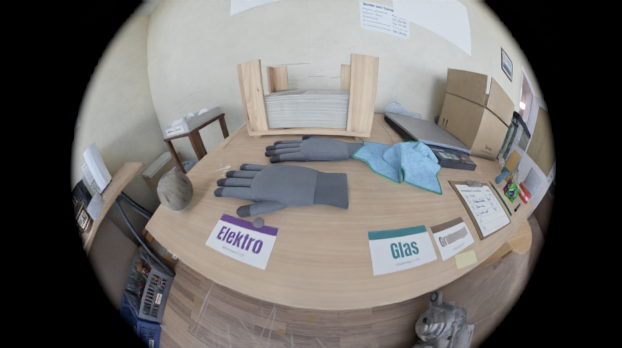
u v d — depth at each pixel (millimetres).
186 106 752
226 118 832
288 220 181
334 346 295
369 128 352
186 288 436
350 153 288
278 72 482
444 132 395
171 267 510
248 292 99
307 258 138
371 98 300
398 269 114
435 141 302
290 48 544
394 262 123
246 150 347
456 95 343
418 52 434
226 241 147
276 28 458
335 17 401
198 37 402
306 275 122
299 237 160
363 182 239
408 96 629
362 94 297
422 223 159
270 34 482
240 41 493
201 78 622
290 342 319
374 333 328
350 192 221
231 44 497
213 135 927
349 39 484
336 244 151
